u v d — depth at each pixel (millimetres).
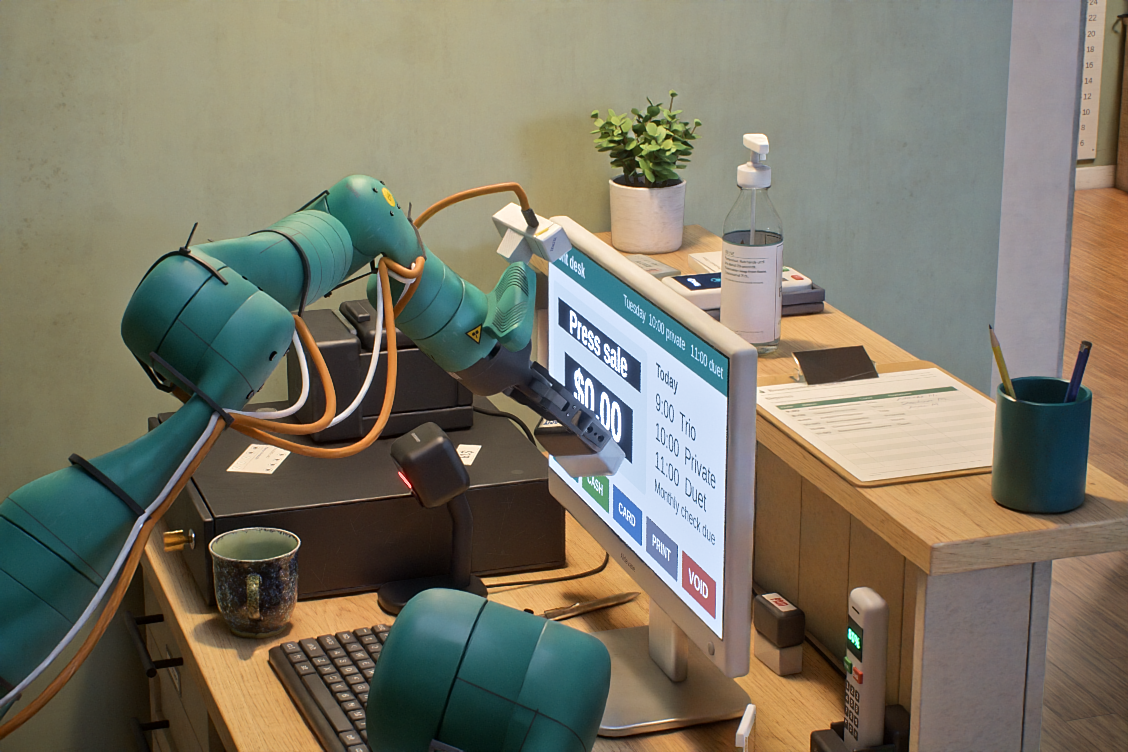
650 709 2268
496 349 2093
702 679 2332
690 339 2087
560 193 2942
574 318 2387
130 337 1695
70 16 2687
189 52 2742
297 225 1884
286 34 2773
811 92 3012
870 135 3057
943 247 3139
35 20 2676
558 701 1105
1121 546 2015
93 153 2740
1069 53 3116
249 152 2799
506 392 2164
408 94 2842
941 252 3141
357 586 2566
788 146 3024
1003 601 2011
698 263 2755
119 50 2716
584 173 2944
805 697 2323
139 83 2734
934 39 3047
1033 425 1993
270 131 2800
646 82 2936
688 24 2932
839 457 2143
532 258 2911
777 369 2409
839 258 3094
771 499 2544
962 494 2064
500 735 1104
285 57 2780
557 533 2624
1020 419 1998
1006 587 2008
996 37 3075
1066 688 4119
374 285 2052
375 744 1129
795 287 2590
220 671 2381
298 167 2824
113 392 2830
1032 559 1990
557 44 2884
